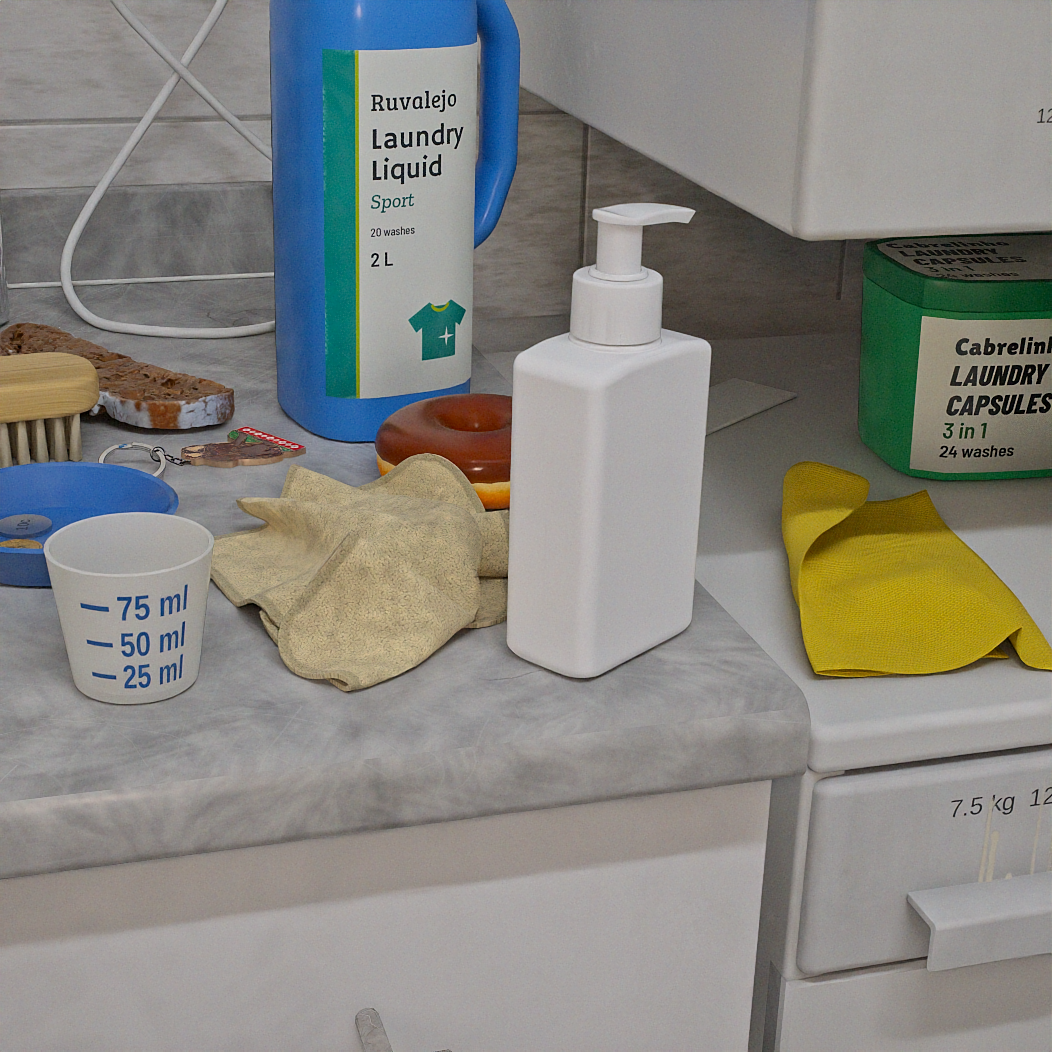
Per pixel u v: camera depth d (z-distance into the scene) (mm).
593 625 680
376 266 895
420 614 701
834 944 808
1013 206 764
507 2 1095
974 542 965
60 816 612
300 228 903
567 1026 734
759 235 1334
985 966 844
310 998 694
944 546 954
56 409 873
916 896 807
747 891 735
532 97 1249
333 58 858
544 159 1267
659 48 871
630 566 688
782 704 685
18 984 656
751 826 724
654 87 881
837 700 794
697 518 714
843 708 787
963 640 833
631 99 912
